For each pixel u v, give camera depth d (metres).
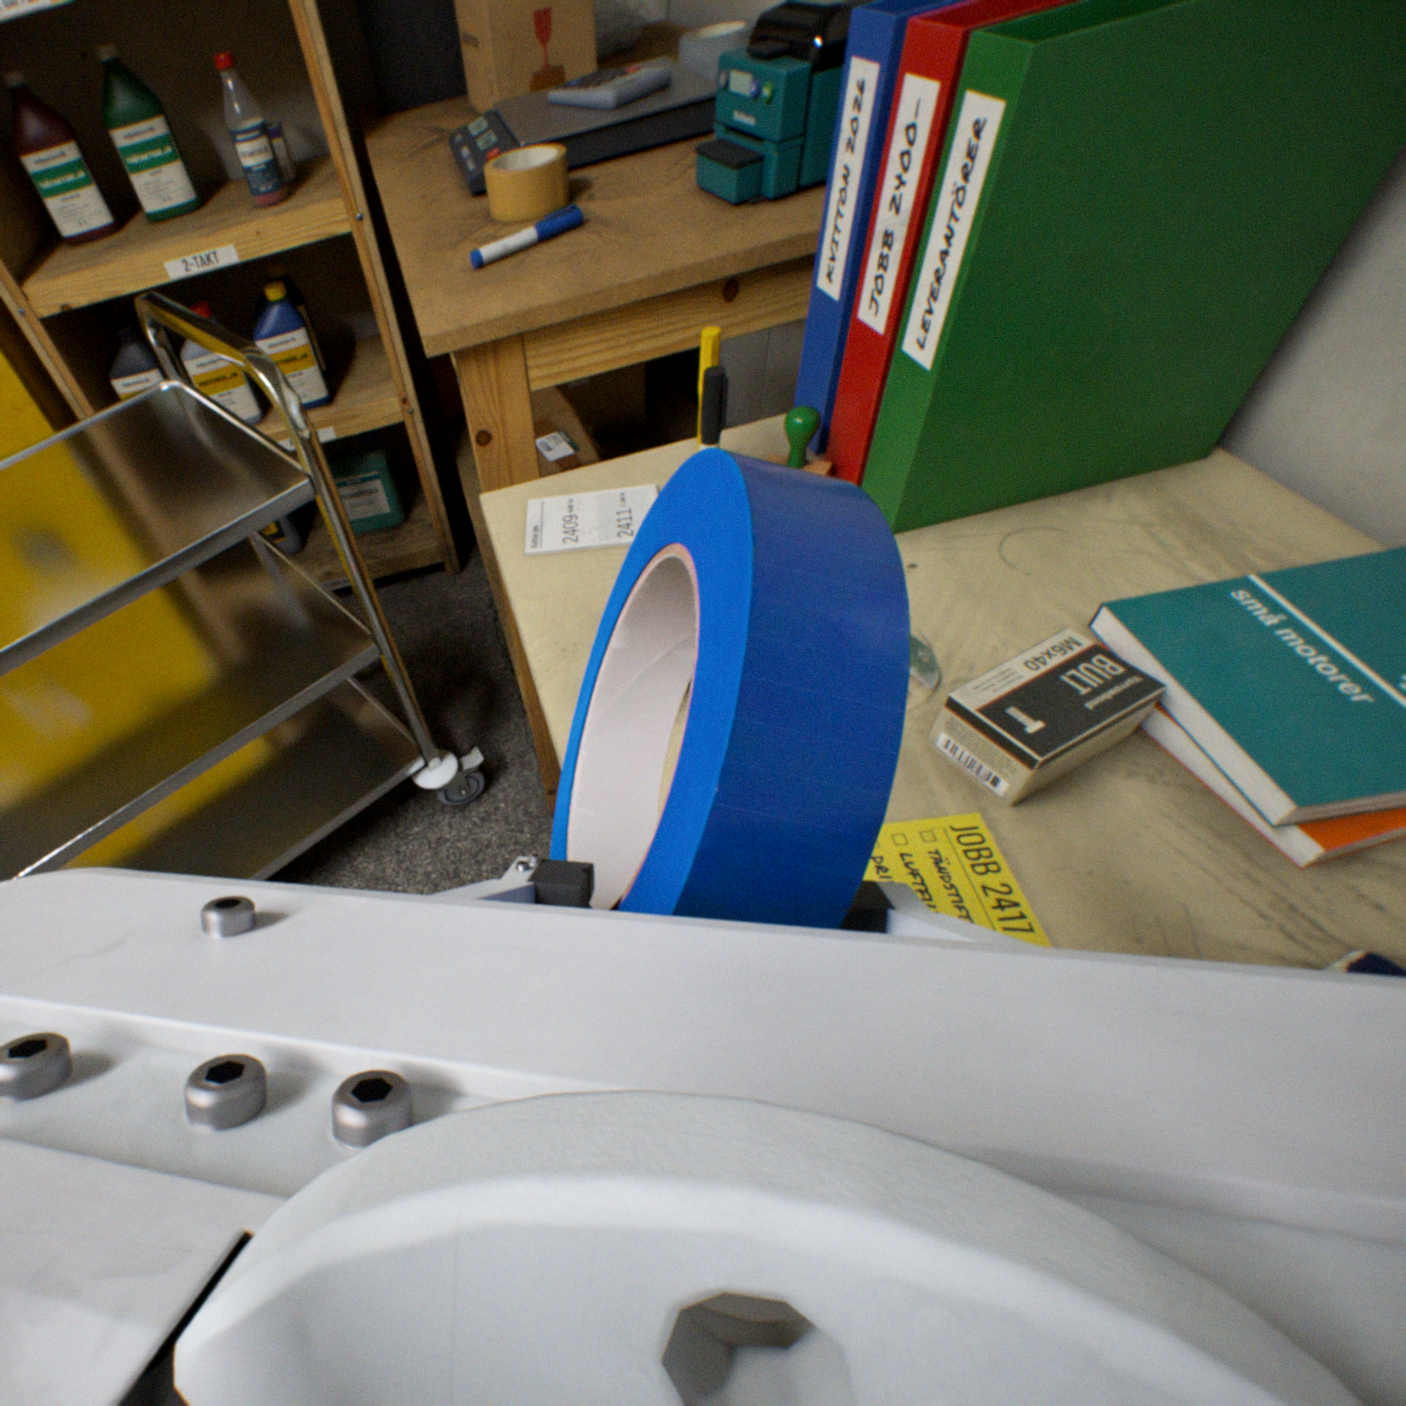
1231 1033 0.060
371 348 1.759
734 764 0.099
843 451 0.673
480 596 1.862
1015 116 0.416
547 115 0.968
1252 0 0.392
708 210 0.776
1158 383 0.560
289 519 1.888
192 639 1.207
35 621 0.818
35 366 1.435
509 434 0.821
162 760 1.044
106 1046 0.066
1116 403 0.568
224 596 1.267
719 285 0.741
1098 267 0.487
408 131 1.254
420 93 1.342
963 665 0.536
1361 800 0.391
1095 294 0.500
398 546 1.890
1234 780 0.423
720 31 1.101
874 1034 0.061
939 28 0.451
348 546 0.972
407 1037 0.062
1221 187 0.460
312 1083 0.060
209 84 1.438
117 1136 0.054
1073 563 0.577
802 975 0.071
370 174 1.586
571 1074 0.056
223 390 1.548
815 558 0.107
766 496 0.113
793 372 1.335
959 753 0.478
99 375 1.601
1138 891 0.417
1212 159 0.447
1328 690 0.426
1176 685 0.450
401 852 1.425
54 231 1.544
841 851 0.101
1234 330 0.536
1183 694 0.446
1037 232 0.464
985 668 0.531
